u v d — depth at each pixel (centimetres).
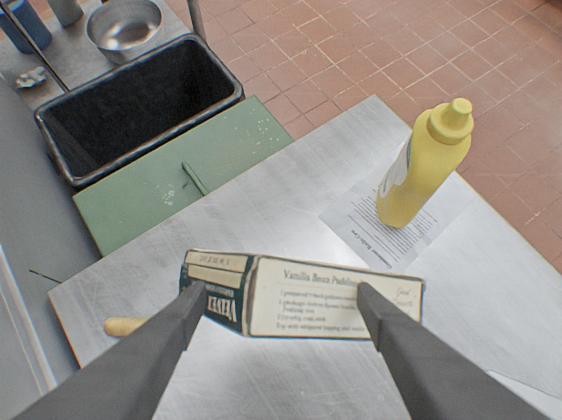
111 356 10.3
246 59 178.0
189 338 13.5
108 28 148.6
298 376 40.7
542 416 7.7
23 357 36.2
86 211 78.4
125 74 98.3
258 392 40.1
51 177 85.9
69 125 99.8
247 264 14.6
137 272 45.8
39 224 60.9
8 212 52.3
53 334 42.4
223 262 16.6
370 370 40.8
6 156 65.3
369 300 14.4
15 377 33.3
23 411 8.0
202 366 41.3
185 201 79.0
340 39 182.5
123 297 44.6
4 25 136.1
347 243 46.8
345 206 48.9
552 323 42.4
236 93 92.6
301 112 164.4
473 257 45.8
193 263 19.7
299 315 15.1
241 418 39.1
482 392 8.5
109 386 8.9
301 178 50.8
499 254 45.9
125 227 76.8
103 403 8.3
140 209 78.4
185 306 13.8
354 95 167.9
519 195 146.0
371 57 177.2
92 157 113.2
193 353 41.8
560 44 179.5
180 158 83.4
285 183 50.5
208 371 41.0
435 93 167.6
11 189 58.5
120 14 148.5
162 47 99.6
